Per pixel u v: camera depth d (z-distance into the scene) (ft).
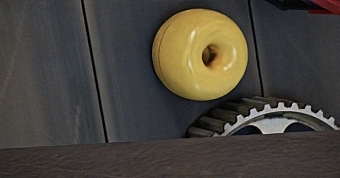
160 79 1.815
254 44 1.954
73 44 1.784
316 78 2.014
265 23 1.952
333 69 2.030
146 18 1.841
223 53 1.782
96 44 1.803
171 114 1.879
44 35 1.759
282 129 1.898
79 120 1.800
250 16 1.945
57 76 1.776
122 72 1.829
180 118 1.888
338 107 2.042
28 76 1.753
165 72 1.773
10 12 1.729
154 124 1.866
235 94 1.935
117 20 1.817
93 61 1.806
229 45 1.771
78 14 1.783
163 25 1.809
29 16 1.745
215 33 1.754
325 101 2.027
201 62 1.752
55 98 1.777
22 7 1.738
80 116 1.801
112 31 1.814
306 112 1.886
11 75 1.739
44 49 1.761
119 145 0.165
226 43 1.770
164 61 1.765
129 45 1.831
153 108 1.862
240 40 1.778
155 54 1.796
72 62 1.786
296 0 1.923
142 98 1.851
